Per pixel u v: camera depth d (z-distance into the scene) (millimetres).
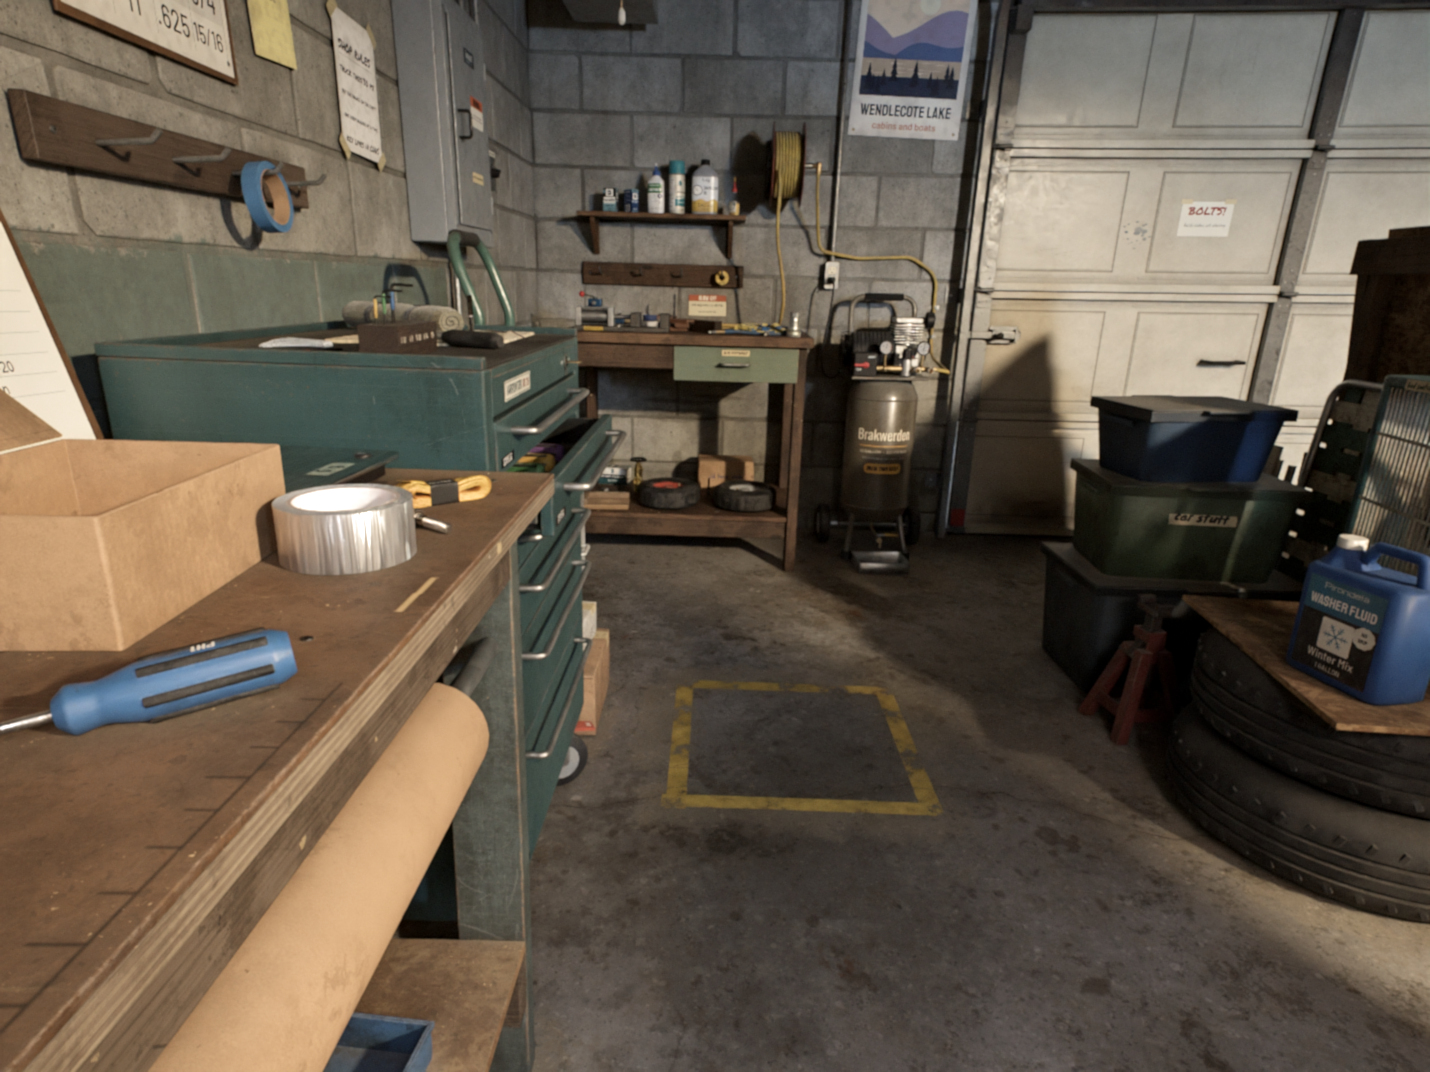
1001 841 1748
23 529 499
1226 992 1403
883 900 1571
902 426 3357
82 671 498
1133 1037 1312
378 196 1975
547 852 1674
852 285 3612
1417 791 1506
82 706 421
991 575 3352
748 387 3746
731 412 3779
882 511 3446
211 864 350
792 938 1474
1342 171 3441
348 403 1045
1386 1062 1296
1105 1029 1323
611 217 3469
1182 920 1554
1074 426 3713
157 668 434
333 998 509
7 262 951
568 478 1223
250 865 454
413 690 684
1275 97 3366
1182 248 3527
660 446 3829
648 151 3478
